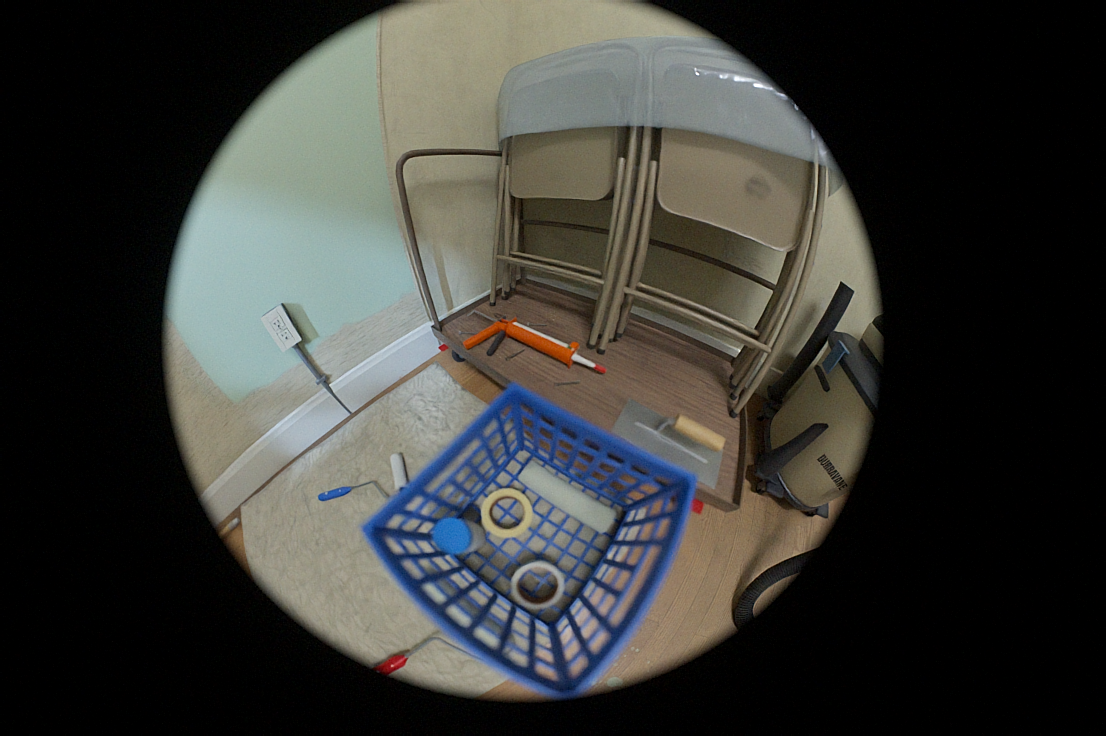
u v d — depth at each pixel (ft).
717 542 0.797
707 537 0.865
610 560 0.827
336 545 0.868
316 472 1.344
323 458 1.483
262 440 1.065
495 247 2.397
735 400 1.370
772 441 1.043
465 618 0.576
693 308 1.510
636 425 1.368
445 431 1.874
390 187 1.480
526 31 0.971
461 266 2.614
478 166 2.082
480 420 0.989
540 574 0.925
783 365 1.437
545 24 0.812
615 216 1.499
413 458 1.638
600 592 0.769
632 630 0.236
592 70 0.839
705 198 1.000
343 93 0.625
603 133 1.198
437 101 1.269
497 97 1.652
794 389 1.335
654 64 0.603
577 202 2.419
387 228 1.662
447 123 1.505
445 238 2.255
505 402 1.133
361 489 1.330
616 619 0.576
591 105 1.091
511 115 1.501
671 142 0.929
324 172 0.954
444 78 1.121
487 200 2.437
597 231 2.073
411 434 1.832
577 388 1.693
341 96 0.633
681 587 0.630
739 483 0.808
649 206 1.284
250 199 0.555
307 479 1.256
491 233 2.748
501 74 1.447
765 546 0.542
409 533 0.781
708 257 1.436
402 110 1.114
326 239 1.251
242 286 0.754
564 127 1.346
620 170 1.270
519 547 1.092
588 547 1.035
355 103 0.765
